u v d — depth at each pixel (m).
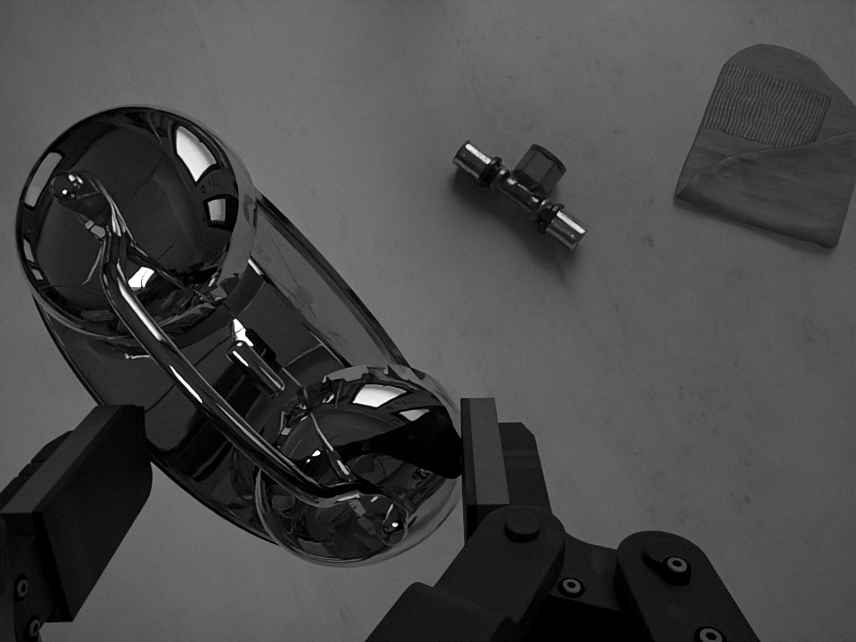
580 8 0.504
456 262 0.487
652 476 0.460
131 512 0.142
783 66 0.487
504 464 0.127
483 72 0.503
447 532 0.464
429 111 0.502
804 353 0.464
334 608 0.462
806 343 0.464
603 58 0.499
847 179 0.469
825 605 0.443
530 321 0.478
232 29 0.520
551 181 0.470
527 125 0.496
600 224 0.483
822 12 0.492
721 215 0.479
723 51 0.493
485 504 0.110
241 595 0.467
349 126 0.504
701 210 0.480
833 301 0.467
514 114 0.498
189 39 0.521
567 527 0.459
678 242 0.478
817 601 0.444
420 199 0.494
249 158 0.506
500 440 0.127
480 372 0.476
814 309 0.467
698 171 0.481
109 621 0.471
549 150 0.493
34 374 0.496
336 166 0.501
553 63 0.500
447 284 0.485
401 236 0.492
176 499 0.478
